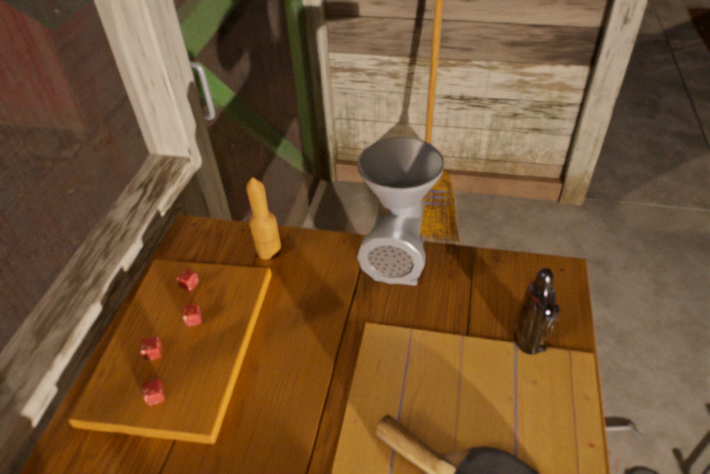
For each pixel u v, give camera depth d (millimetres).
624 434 1652
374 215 2343
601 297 2006
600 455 735
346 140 2395
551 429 762
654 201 2347
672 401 1719
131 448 763
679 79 3009
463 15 1944
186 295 920
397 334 876
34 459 755
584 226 2258
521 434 758
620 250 2161
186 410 777
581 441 749
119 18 964
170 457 752
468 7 1922
